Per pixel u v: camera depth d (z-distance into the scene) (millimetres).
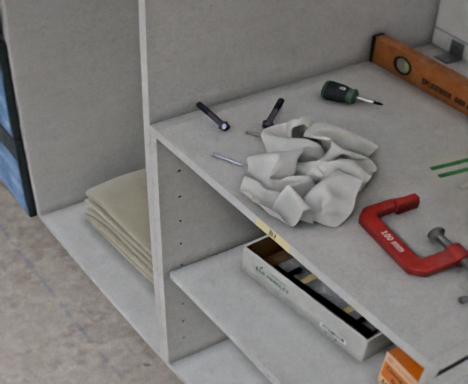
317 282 1458
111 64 1866
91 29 1769
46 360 1876
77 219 2052
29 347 1906
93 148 2008
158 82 1193
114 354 1902
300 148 1128
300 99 1307
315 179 1089
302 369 1301
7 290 2056
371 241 1042
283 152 1102
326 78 1362
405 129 1248
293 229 1057
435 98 1324
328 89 1290
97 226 1976
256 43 1246
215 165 1162
